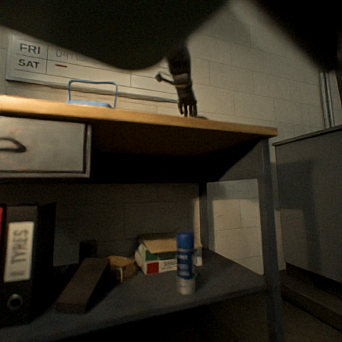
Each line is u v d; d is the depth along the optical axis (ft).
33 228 1.962
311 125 5.977
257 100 5.366
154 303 2.154
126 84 4.121
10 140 1.654
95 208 3.700
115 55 0.947
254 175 2.842
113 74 4.054
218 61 5.078
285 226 4.495
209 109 4.809
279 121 5.549
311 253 3.945
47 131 1.852
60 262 3.412
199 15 0.736
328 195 3.682
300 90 5.999
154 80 4.345
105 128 2.248
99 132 2.396
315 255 3.873
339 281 3.495
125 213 3.870
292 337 3.112
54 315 1.982
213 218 4.497
